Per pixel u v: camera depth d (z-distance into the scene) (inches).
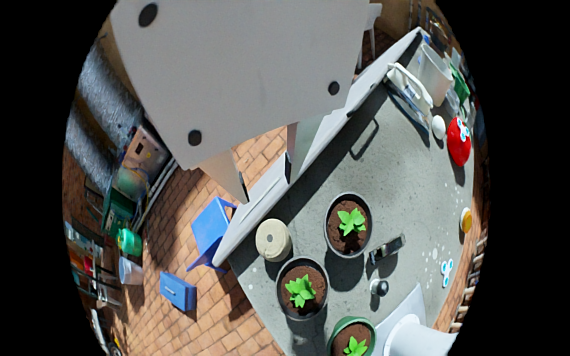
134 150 55.38
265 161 56.97
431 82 12.39
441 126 11.38
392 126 15.92
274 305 13.91
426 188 12.43
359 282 12.46
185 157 2.46
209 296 47.06
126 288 59.64
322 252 14.38
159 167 72.71
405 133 15.12
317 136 18.13
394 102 16.77
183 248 55.52
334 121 16.16
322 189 16.22
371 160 15.59
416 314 8.53
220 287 47.27
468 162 9.24
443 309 19.73
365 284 12.21
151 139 61.31
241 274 15.68
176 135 2.06
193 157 2.55
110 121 45.31
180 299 42.08
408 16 38.64
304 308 10.46
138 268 56.35
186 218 59.30
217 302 45.89
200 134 2.22
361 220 9.67
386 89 17.72
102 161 53.78
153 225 64.77
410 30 43.74
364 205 11.32
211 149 2.62
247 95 2.16
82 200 49.69
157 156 68.57
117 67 45.80
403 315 9.27
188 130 2.12
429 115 14.41
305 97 2.59
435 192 11.76
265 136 60.35
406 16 40.24
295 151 4.88
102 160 53.81
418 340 4.82
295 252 15.06
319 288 10.62
